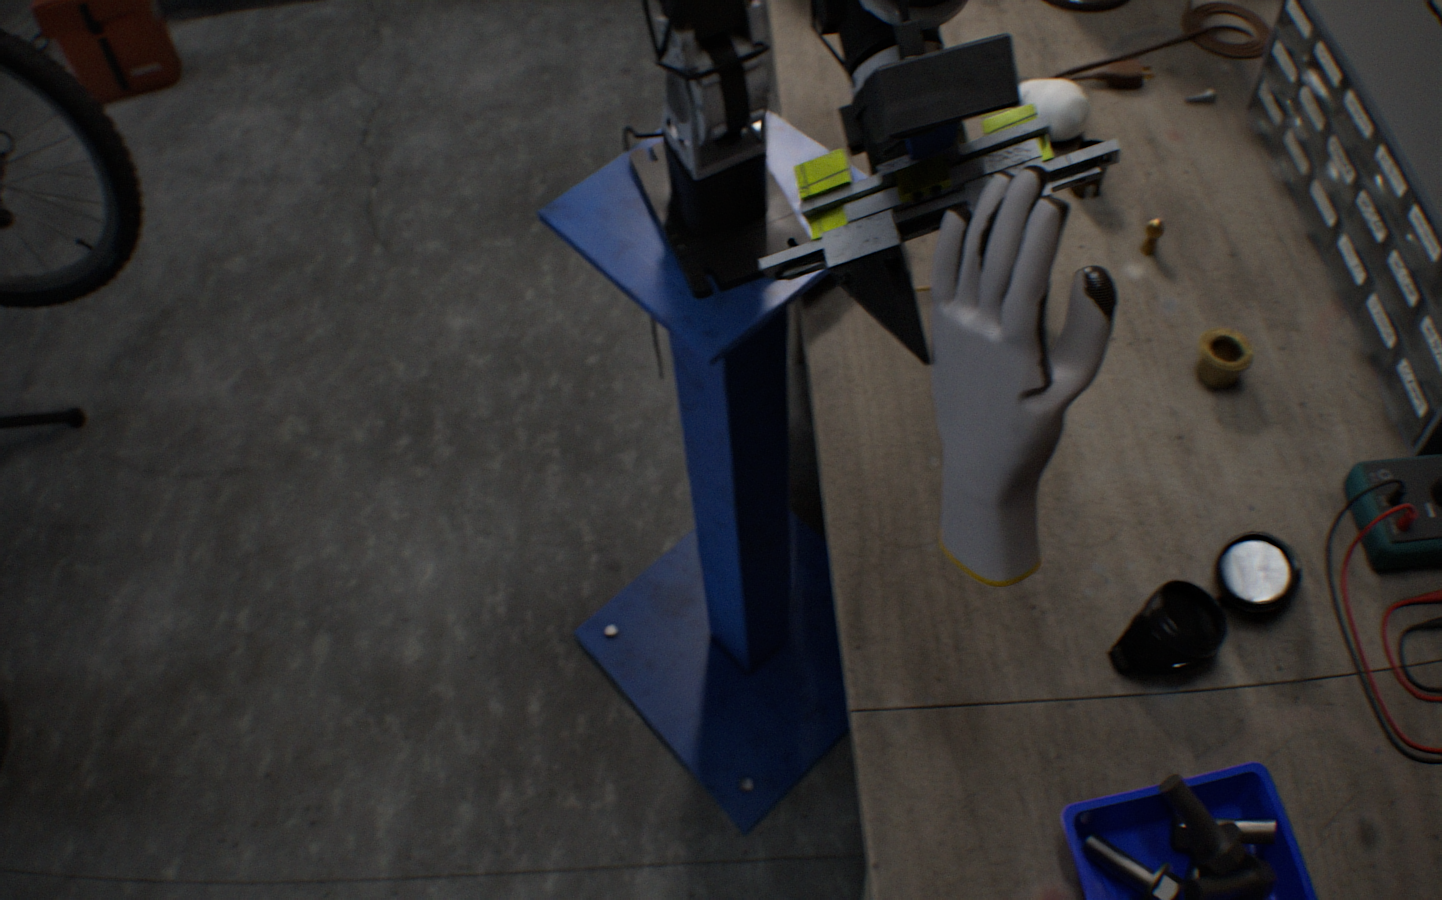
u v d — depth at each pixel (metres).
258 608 1.926
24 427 2.226
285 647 1.876
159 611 1.939
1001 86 0.499
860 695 0.792
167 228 2.548
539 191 2.510
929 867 0.720
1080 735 0.762
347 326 2.310
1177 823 0.694
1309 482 0.862
